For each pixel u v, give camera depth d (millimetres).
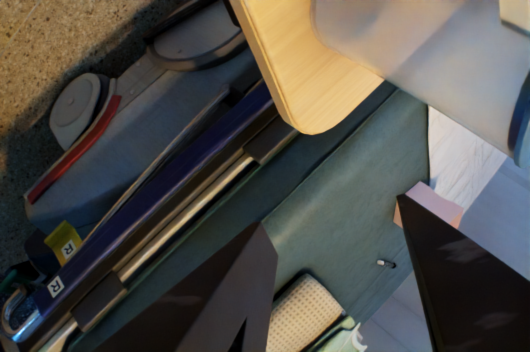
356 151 688
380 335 1627
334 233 743
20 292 618
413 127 743
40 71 988
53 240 686
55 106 1024
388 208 842
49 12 925
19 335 575
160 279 645
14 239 1157
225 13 978
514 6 197
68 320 641
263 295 81
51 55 988
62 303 646
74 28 995
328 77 364
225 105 748
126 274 661
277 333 683
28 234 1186
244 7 279
